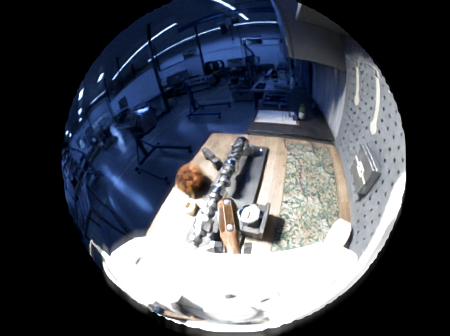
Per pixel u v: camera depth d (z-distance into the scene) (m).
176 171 1.933
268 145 0.636
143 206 1.508
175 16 1.749
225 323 0.070
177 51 8.102
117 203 1.569
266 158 0.575
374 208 0.151
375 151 0.187
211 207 0.346
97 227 1.096
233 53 7.654
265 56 7.172
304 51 0.339
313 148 0.564
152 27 1.806
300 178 0.462
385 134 0.125
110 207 1.501
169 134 2.921
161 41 4.390
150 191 1.703
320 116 0.799
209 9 1.975
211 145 0.708
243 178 0.496
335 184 0.406
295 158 0.545
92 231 0.955
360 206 0.233
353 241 0.194
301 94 1.200
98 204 1.550
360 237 0.166
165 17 1.441
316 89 0.957
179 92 6.376
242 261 0.081
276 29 4.985
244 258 0.086
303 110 0.716
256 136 0.705
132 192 1.728
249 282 0.055
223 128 2.627
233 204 0.174
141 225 1.278
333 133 0.658
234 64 4.167
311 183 0.439
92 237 0.824
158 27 2.135
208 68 5.737
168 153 2.331
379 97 0.109
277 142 0.643
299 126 0.725
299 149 0.581
